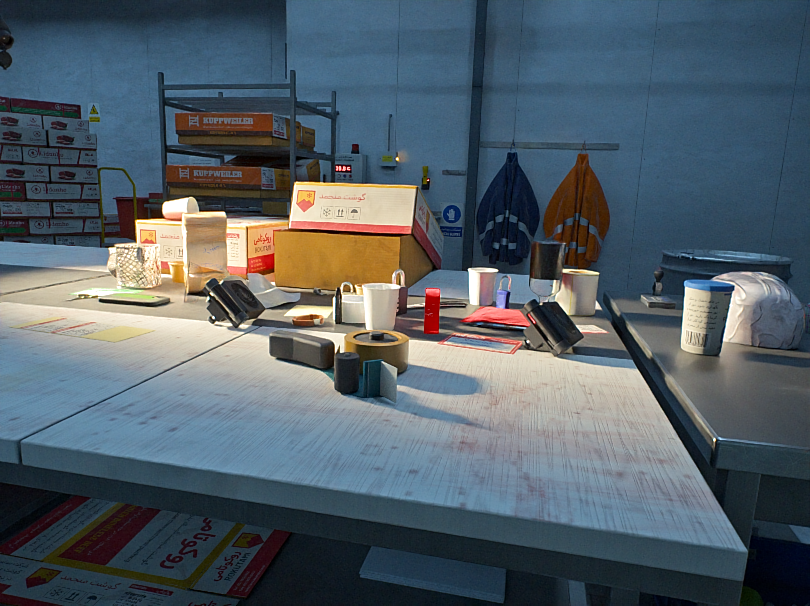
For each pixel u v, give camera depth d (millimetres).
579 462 636
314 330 1193
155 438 659
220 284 1201
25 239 5345
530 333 1072
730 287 1070
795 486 925
